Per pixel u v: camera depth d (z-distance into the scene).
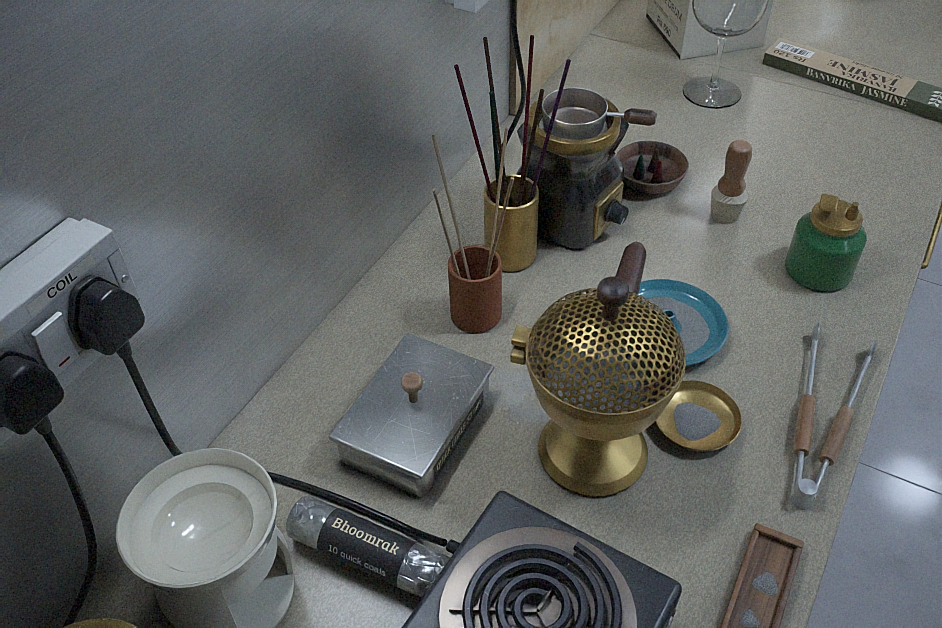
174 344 0.693
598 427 0.650
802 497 0.713
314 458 0.770
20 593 0.637
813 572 0.686
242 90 0.661
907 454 1.821
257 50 0.660
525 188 0.898
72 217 0.561
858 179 1.009
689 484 0.742
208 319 0.719
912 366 1.978
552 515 0.726
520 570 0.624
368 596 0.682
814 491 0.709
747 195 0.947
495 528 0.652
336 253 0.860
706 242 0.944
